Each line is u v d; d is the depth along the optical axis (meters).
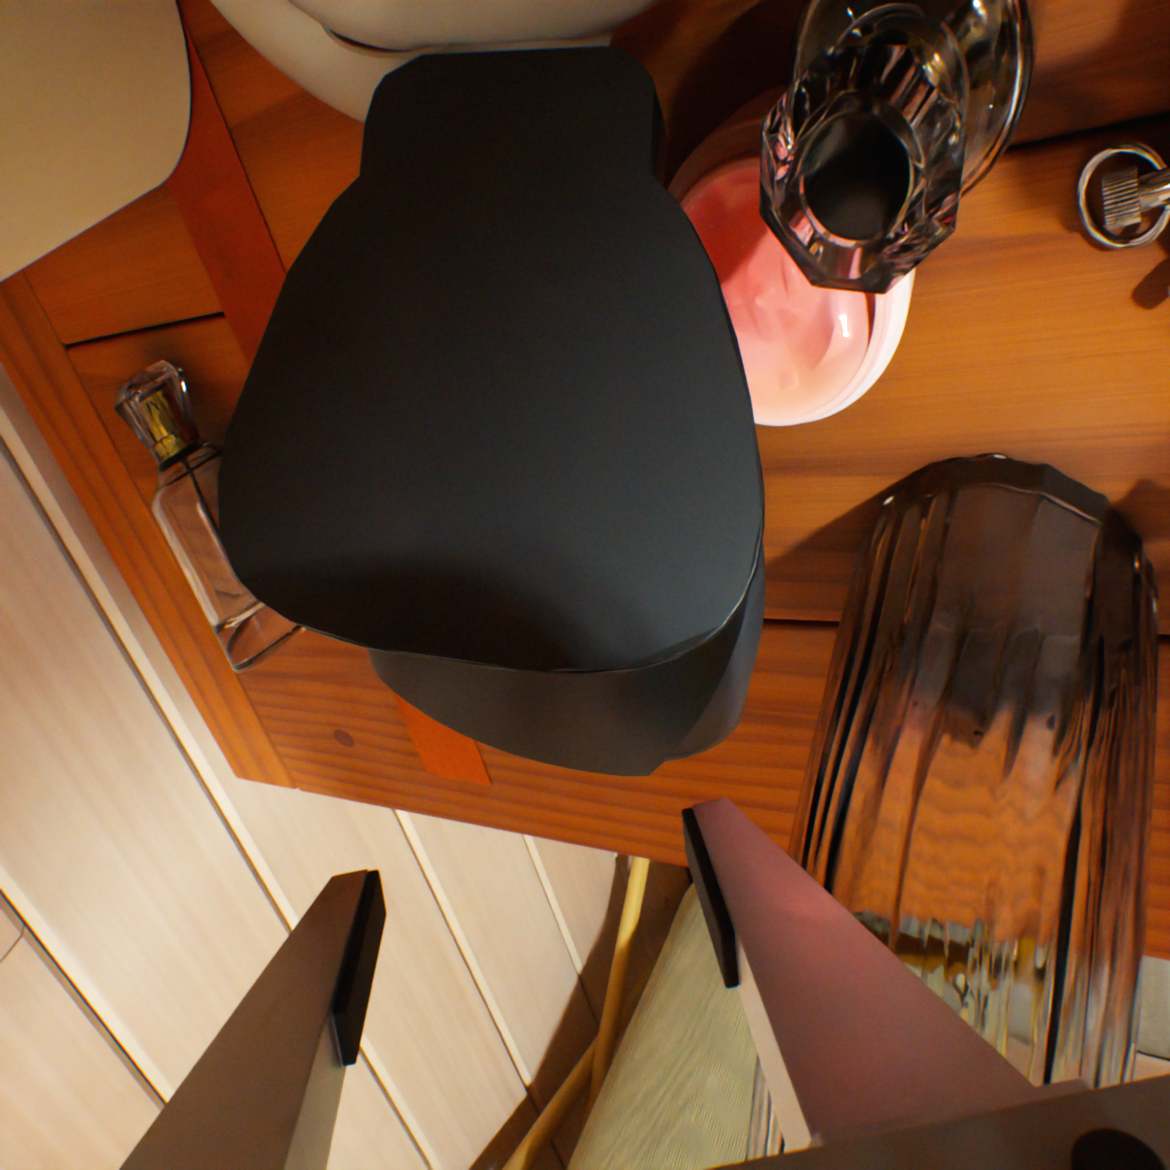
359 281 0.188
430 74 0.189
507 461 0.177
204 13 0.292
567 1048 1.005
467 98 0.186
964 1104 0.092
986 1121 0.072
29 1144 0.510
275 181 0.314
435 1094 0.812
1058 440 0.242
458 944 0.849
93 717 0.540
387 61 0.204
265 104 0.299
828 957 0.118
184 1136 0.109
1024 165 0.214
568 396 0.175
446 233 0.184
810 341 0.216
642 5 0.180
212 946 0.612
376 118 0.191
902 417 0.258
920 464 0.263
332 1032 0.126
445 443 0.180
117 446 0.439
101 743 0.544
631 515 0.170
